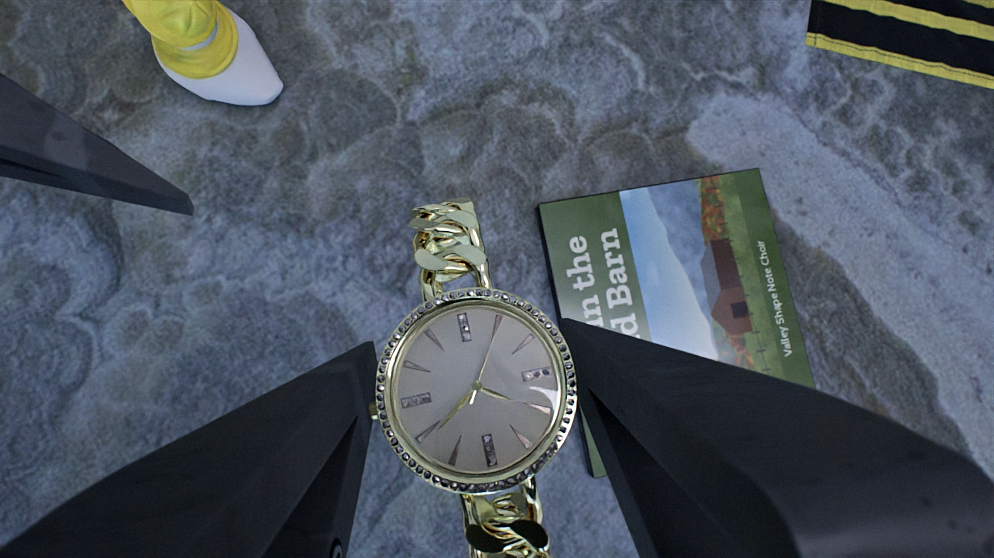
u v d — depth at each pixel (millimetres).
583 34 350
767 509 56
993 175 358
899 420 331
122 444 297
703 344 318
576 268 318
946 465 56
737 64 356
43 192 312
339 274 318
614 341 106
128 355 303
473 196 330
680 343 317
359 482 110
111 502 66
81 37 325
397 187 327
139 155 318
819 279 340
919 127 359
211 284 311
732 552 88
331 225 321
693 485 71
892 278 343
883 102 360
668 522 92
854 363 334
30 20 324
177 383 303
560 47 348
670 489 96
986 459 332
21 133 89
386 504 302
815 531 53
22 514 288
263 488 72
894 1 370
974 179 357
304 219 321
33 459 292
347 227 322
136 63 326
